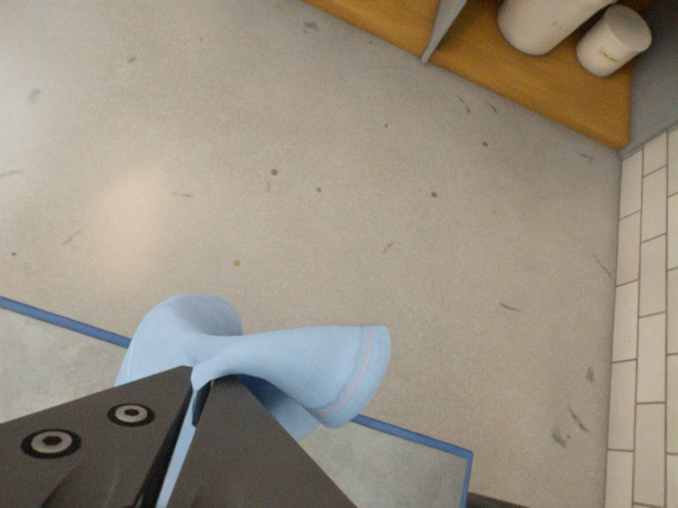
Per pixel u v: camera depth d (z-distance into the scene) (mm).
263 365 114
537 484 1167
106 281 1030
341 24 1447
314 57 1379
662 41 1607
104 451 76
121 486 70
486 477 1136
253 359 112
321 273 1177
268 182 1213
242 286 1111
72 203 1060
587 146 1588
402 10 1468
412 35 1448
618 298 1403
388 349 142
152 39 1246
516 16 1486
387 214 1284
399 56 1474
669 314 1221
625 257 1436
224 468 80
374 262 1228
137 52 1222
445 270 1282
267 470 82
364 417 475
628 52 1527
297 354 119
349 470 451
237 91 1270
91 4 1227
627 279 1397
